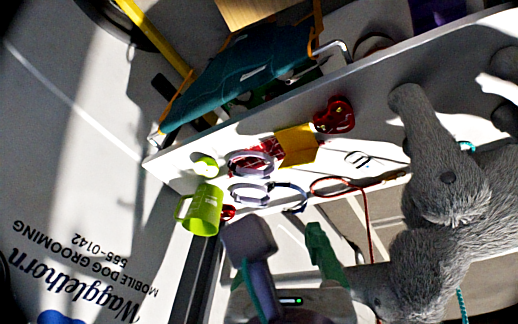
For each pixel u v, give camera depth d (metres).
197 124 1.508
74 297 0.757
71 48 0.955
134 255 0.973
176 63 1.394
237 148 0.771
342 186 0.855
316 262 0.246
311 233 0.266
